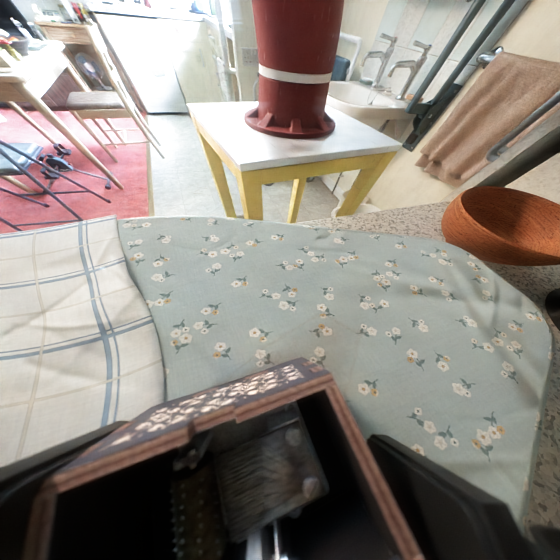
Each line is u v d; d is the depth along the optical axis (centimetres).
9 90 87.9
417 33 77.1
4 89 87.2
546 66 49.0
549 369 8.8
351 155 35.8
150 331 8.2
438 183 89.0
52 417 6.4
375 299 10.1
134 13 165.4
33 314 8.2
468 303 10.4
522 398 7.9
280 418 5.6
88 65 200.1
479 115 62.7
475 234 14.7
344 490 5.4
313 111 34.2
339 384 7.7
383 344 8.8
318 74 29.6
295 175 35.5
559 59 51.3
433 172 85.0
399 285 10.8
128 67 192.9
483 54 58.5
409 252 12.3
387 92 89.0
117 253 10.4
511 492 6.3
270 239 12.0
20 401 6.4
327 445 5.9
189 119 238.1
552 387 12.8
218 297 9.5
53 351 7.3
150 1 181.7
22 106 210.4
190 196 151.1
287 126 35.6
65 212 130.8
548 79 49.1
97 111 136.1
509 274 18.4
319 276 10.7
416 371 8.2
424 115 79.4
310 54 26.9
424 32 74.9
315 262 11.2
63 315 8.2
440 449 6.8
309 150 33.3
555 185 22.7
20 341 7.6
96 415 6.5
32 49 107.0
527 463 6.8
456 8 65.0
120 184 146.4
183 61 200.8
